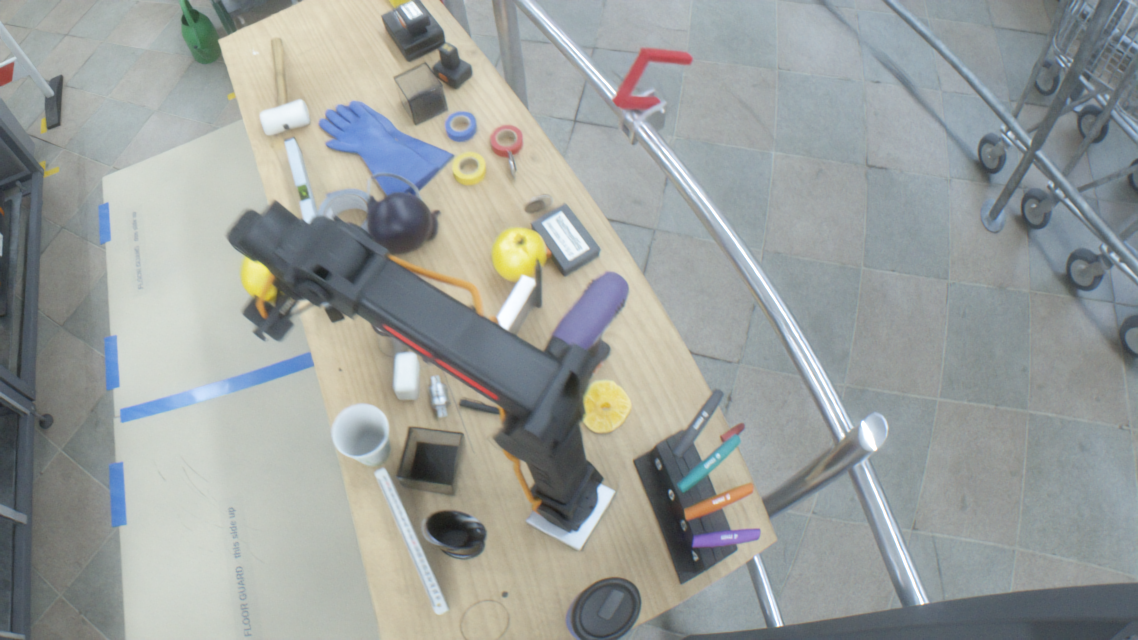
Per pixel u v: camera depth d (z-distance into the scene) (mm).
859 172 1035
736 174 1325
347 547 1237
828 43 1331
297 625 1131
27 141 3077
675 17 1799
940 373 521
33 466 1823
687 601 674
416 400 846
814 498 620
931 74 967
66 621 1365
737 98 1465
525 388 427
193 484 1560
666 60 735
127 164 2729
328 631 1086
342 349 977
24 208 2829
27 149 3037
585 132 1735
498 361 450
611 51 1875
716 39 1640
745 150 1348
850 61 1236
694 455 508
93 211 2612
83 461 1767
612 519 551
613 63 1839
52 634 1344
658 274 1301
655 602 423
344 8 1623
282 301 714
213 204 2332
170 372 1883
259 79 1589
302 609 1159
